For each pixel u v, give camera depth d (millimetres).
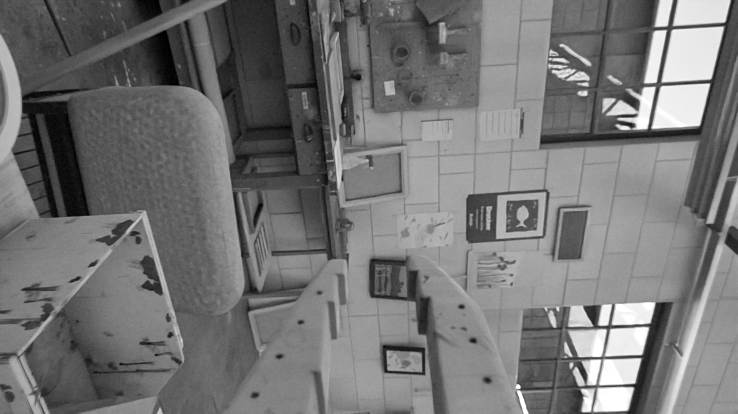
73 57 880
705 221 2954
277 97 3436
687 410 4787
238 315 3832
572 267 4043
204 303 1054
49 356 398
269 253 3884
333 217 3250
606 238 3909
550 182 3695
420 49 3234
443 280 126
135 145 1005
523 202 3774
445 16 3137
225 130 2725
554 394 4893
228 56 2991
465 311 117
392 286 4116
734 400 4713
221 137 976
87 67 2035
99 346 434
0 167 363
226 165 995
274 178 2781
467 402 97
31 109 1119
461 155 3610
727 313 4232
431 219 3858
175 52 2491
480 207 3801
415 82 3334
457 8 3081
